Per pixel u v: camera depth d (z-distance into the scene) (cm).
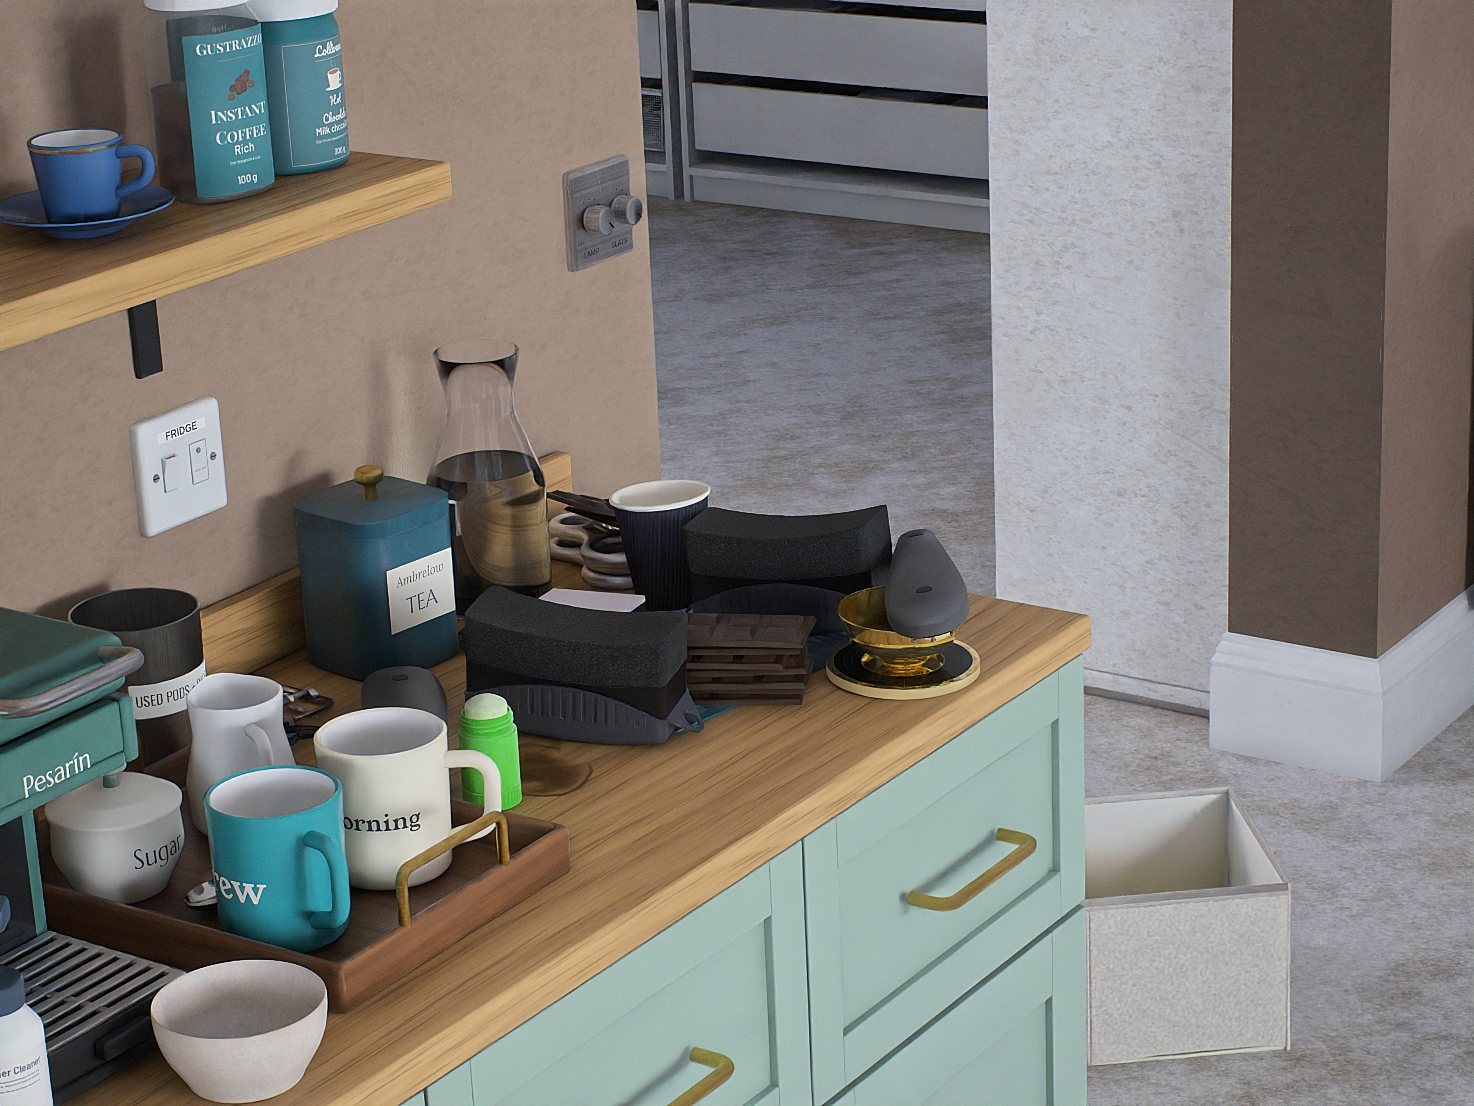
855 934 232.9
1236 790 443.3
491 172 266.7
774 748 230.8
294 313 249.5
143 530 238.9
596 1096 208.6
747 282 712.4
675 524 254.2
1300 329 432.2
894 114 748.4
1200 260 446.4
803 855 224.2
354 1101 186.1
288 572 252.6
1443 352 443.5
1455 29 429.7
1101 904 365.0
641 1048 212.1
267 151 222.7
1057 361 464.2
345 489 249.2
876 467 584.7
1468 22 433.0
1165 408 456.5
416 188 227.9
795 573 248.4
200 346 241.5
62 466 231.6
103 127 229.9
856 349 658.2
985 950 248.3
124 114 231.4
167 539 241.7
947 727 237.0
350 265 254.0
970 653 244.2
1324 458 435.9
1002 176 460.3
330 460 255.6
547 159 272.7
